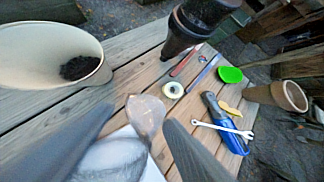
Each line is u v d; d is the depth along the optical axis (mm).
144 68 210
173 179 164
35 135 126
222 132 201
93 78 97
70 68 131
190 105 221
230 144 193
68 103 148
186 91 216
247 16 1017
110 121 159
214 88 263
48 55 107
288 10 1527
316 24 2836
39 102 137
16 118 125
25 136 123
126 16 1218
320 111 1234
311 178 1462
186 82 237
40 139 127
